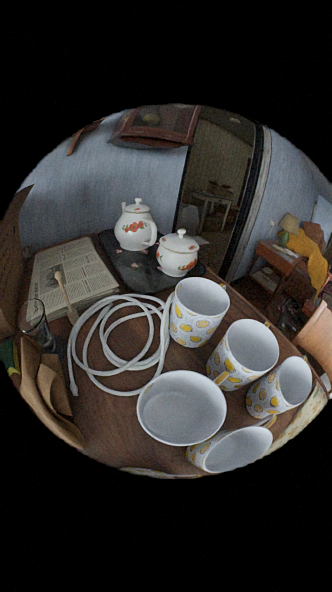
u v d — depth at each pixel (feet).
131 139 0.970
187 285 0.859
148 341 0.805
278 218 4.858
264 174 2.968
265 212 4.020
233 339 0.770
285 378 0.610
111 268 1.246
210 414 0.446
